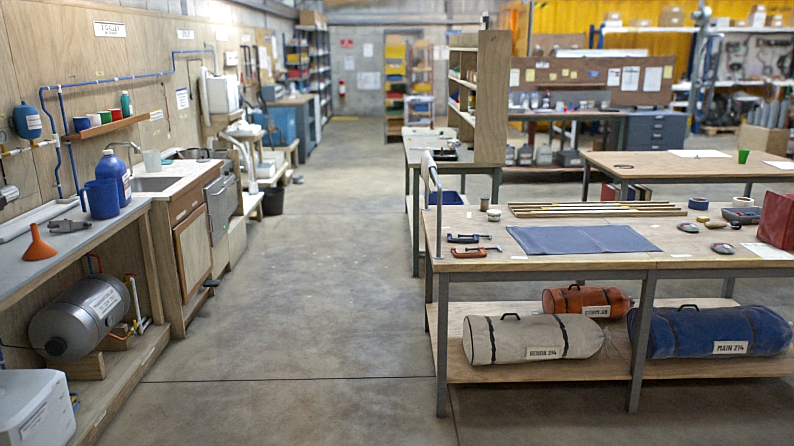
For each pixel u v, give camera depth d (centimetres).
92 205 265.7
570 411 267.3
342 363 308.5
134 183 351.2
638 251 250.6
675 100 1065.3
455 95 537.5
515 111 673.2
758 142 745.9
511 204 319.7
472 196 648.3
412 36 1206.0
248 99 708.9
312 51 1108.5
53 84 293.5
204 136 530.0
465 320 277.7
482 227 285.0
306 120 835.3
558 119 675.8
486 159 393.3
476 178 735.9
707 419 261.2
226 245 422.9
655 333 266.1
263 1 834.3
